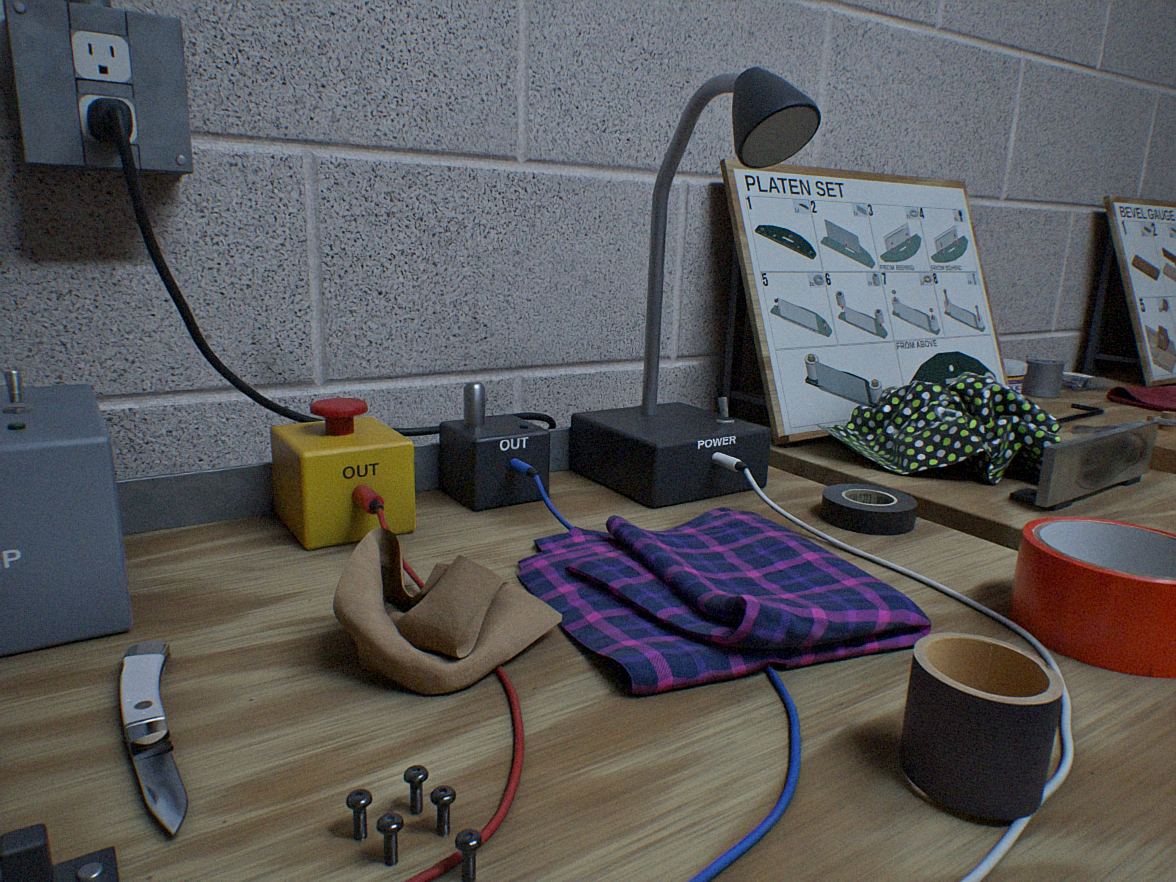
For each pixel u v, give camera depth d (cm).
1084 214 136.2
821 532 61.5
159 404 67.8
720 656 41.4
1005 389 83.4
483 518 64.0
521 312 83.8
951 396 83.8
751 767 35.1
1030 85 120.6
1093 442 71.5
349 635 45.2
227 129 65.8
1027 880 29.4
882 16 101.9
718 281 96.9
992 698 30.9
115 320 64.6
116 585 43.8
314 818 31.3
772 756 35.9
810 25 95.7
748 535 55.7
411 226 75.7
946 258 108.4
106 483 42.4
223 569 53.2
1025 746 31.0
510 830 31.0
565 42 79.7
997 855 30.0
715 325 98.2
